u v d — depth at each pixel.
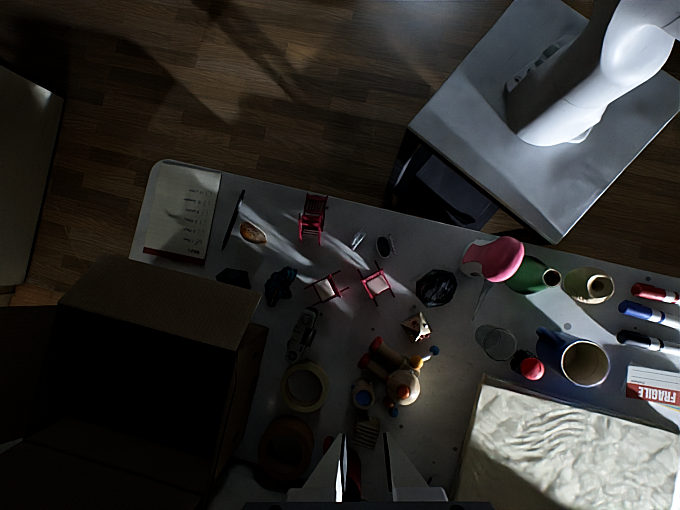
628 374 0.682
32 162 1.550
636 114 0.675
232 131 1.561
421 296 0.702
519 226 1.424
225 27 1.578
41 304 1.627
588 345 0.644
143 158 1.601
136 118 1.610
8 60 1.684
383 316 0.742
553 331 0.694
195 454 0.667
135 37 1.622
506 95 0.700
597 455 0.658
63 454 0.595
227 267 0.780
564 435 0.665
